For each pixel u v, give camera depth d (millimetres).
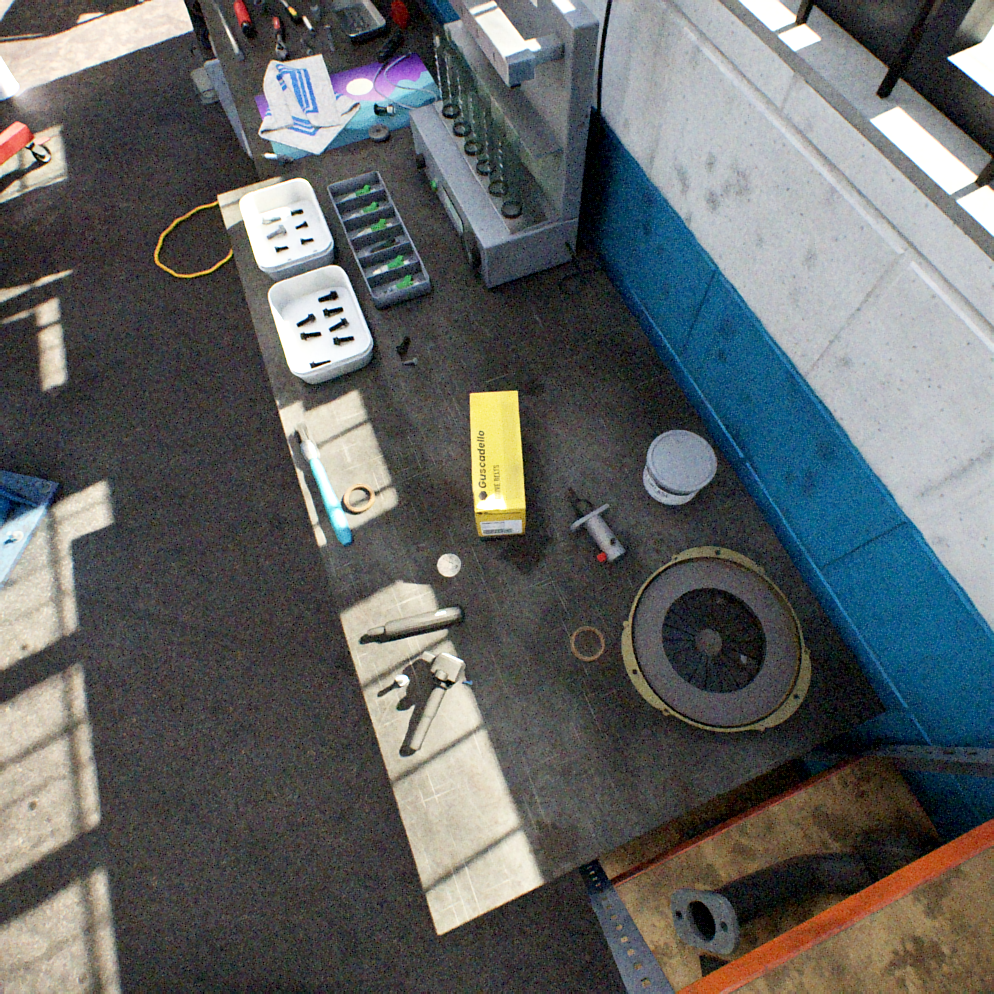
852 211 584
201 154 2682
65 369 2193
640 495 936
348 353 1064
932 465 610
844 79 555
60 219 2533
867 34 572
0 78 2847
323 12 1628
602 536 878
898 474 659
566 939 1428
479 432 843
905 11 530
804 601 859
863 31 574
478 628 857
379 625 863
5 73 2864
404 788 773
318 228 1199
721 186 757
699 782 766
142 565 1861
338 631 1757
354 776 1593
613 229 1089
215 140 2720
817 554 866
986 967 425
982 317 505
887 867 702
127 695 1697
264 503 1938
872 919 440
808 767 1169
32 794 1595
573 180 961
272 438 2039
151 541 1894
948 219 498
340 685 1693
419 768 783
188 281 2357
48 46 3100
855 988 424
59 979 1421
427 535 919
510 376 1037
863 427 683
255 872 1505
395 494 949
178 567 1854
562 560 896
